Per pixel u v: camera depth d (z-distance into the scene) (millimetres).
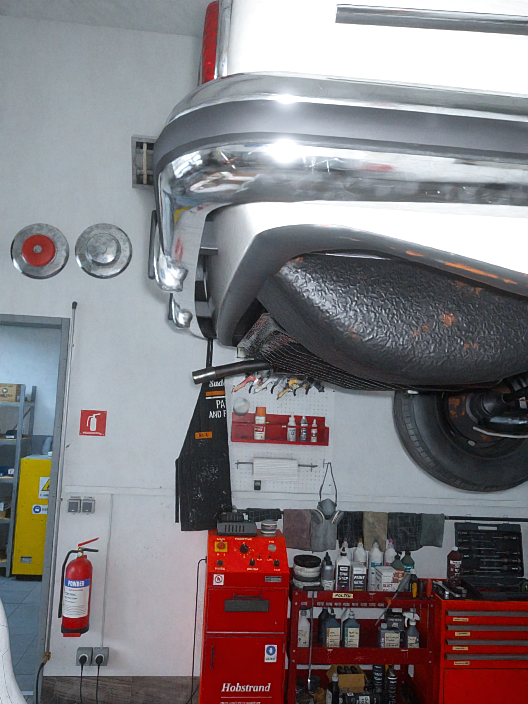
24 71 3514
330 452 3522
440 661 3112
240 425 3474
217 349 3517
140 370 3461
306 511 3422
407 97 567
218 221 885
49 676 3285
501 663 3145
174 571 3401
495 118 576
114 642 3339
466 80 627
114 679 3316
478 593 3232
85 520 3369
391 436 3590
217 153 567
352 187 574
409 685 3390
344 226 620
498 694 3132
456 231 620
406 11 613
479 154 571
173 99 3597
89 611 3240
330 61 623
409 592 3109
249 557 3101
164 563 3398
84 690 3295
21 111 3495
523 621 3174
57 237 3444
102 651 3282
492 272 630
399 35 627
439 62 627
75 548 3353
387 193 581
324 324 826
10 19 3527
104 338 3452
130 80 3577
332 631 3081
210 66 723
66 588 3191
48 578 3318
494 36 632
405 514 3483
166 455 3442
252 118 548
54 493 3353
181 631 3381
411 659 3086
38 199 3469
